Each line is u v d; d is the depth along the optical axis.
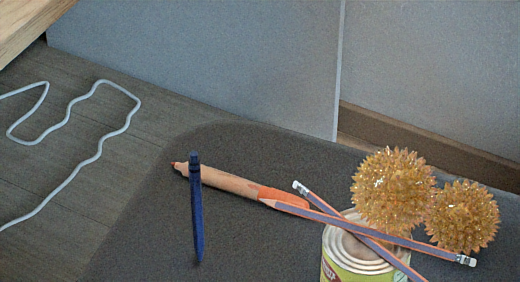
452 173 1.784
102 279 1.016
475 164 1.744
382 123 1.794
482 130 1.714
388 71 1.739
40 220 1.713
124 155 1.820
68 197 1.750
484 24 1.586
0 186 1.769
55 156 1.820
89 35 1.959
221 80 1.856
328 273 0.918
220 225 1.066
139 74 1.955
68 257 1.657
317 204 0.945
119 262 1.032
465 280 1.012
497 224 1.063
